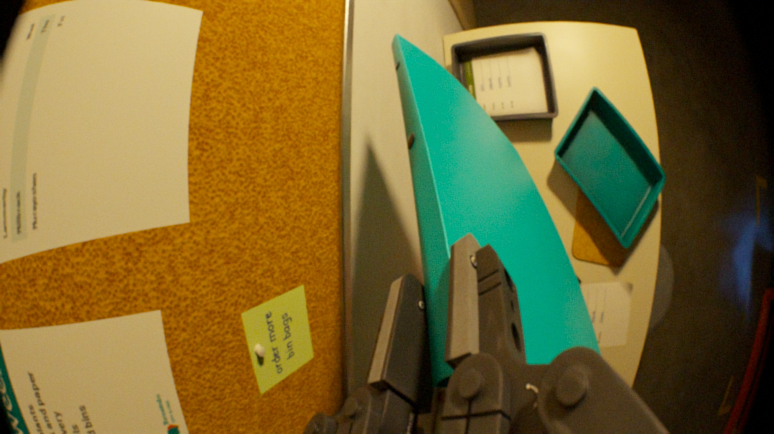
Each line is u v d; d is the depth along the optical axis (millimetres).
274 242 224
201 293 163
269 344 217
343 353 310
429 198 103
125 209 109
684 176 584
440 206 96
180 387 140
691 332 534
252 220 203
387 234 419
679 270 631
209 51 149
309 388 263
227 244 183
